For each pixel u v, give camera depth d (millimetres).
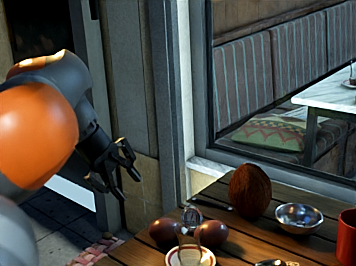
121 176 2242
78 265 1480
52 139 515
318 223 1003
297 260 966
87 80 889
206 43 1733
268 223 1100
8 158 500
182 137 1853
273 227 1083
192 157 1921
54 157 520
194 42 1746
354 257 909
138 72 1939
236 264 975
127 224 2332
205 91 1794
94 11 1517
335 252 976
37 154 507
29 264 378
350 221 961
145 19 1816
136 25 1862
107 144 972
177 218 1165
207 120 1842
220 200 1224
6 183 510
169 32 1696
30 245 396
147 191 2123
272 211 1147
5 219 386
